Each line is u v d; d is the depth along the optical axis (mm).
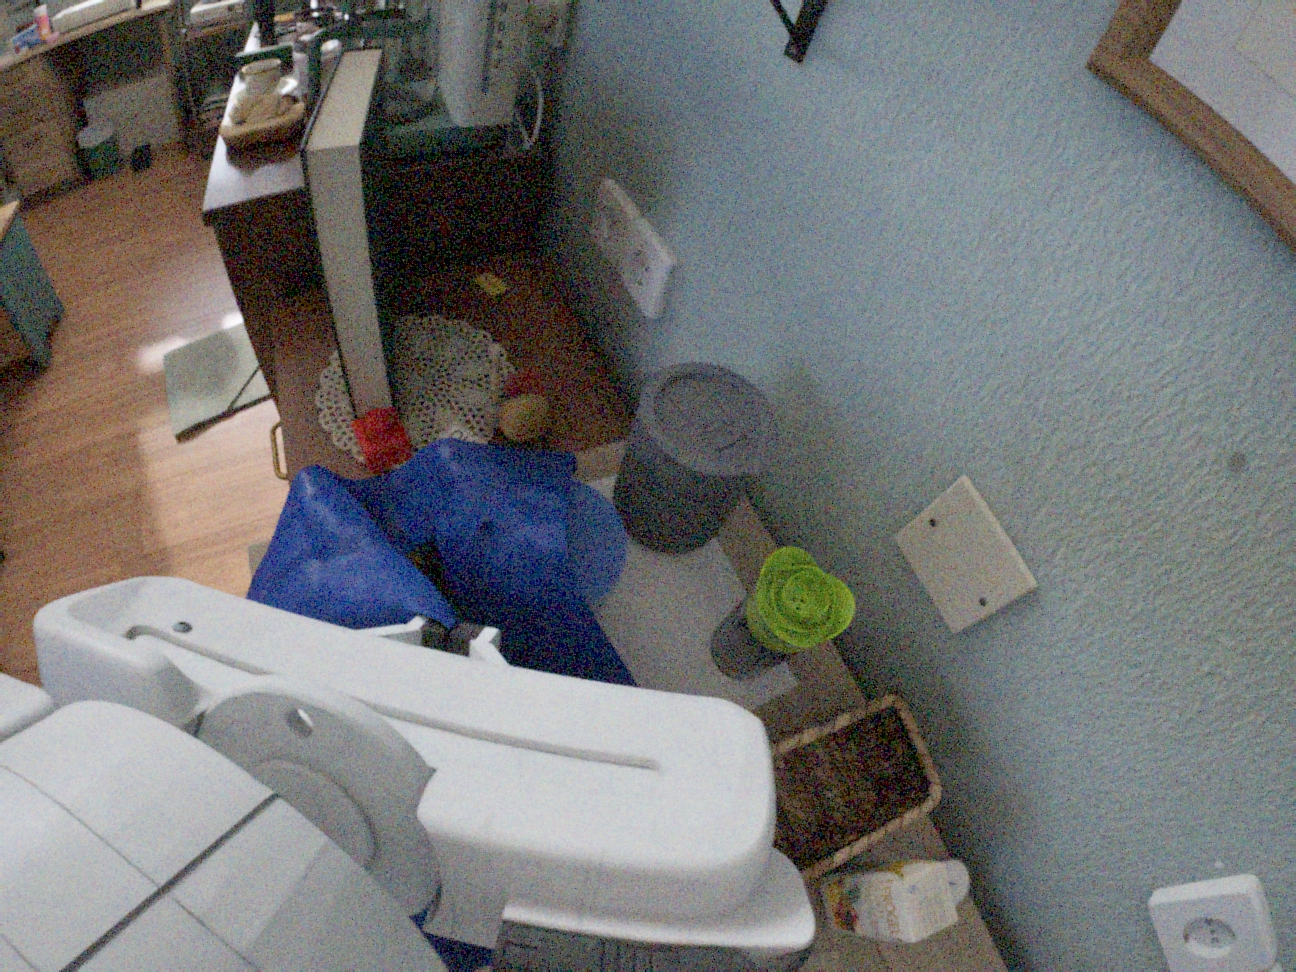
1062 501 262
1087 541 252
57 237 1431
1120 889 234
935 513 340
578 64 585
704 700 153
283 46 748
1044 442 265
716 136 426
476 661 154
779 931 85
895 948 303
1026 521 286
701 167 457
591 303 736
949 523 331
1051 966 282
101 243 1459
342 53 423
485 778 102
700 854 90
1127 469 223
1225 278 155
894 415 358
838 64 299
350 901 51
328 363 599
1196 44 120
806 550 480
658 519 393
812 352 411
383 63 442
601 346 744
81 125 1503
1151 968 200
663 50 444
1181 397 190
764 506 519
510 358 658
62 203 1538
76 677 85
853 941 304
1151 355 199
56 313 1215
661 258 534
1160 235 177
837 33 289
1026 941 308
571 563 311
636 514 405
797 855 317
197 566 1031
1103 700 252
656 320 600
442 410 597
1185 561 201
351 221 380
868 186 318
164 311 1364
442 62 623
